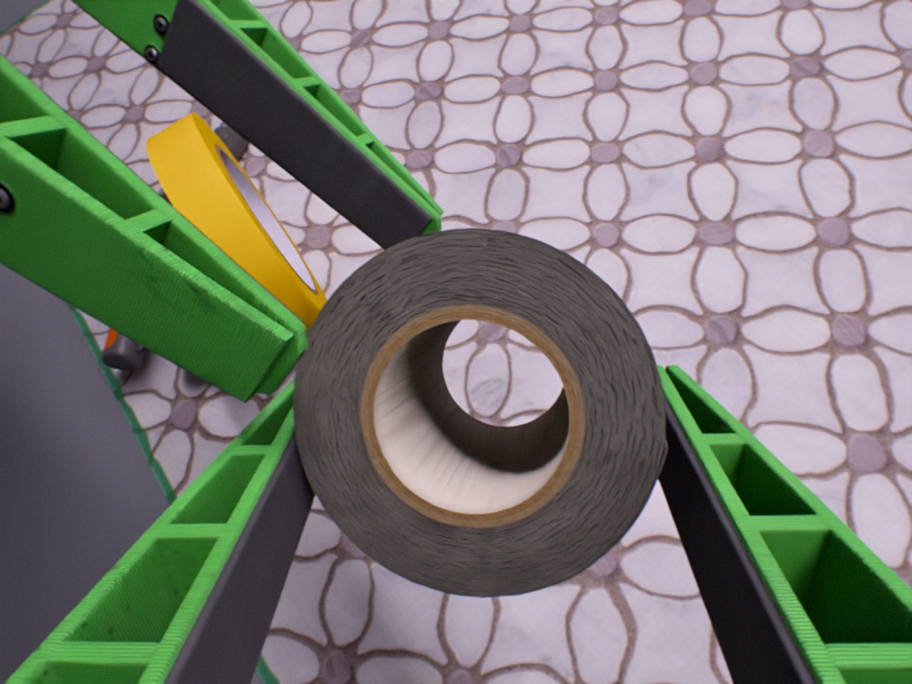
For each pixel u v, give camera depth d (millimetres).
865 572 57
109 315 70
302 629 262
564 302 74
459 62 382
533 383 287
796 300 279
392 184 110
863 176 298
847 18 338
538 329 75
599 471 75
